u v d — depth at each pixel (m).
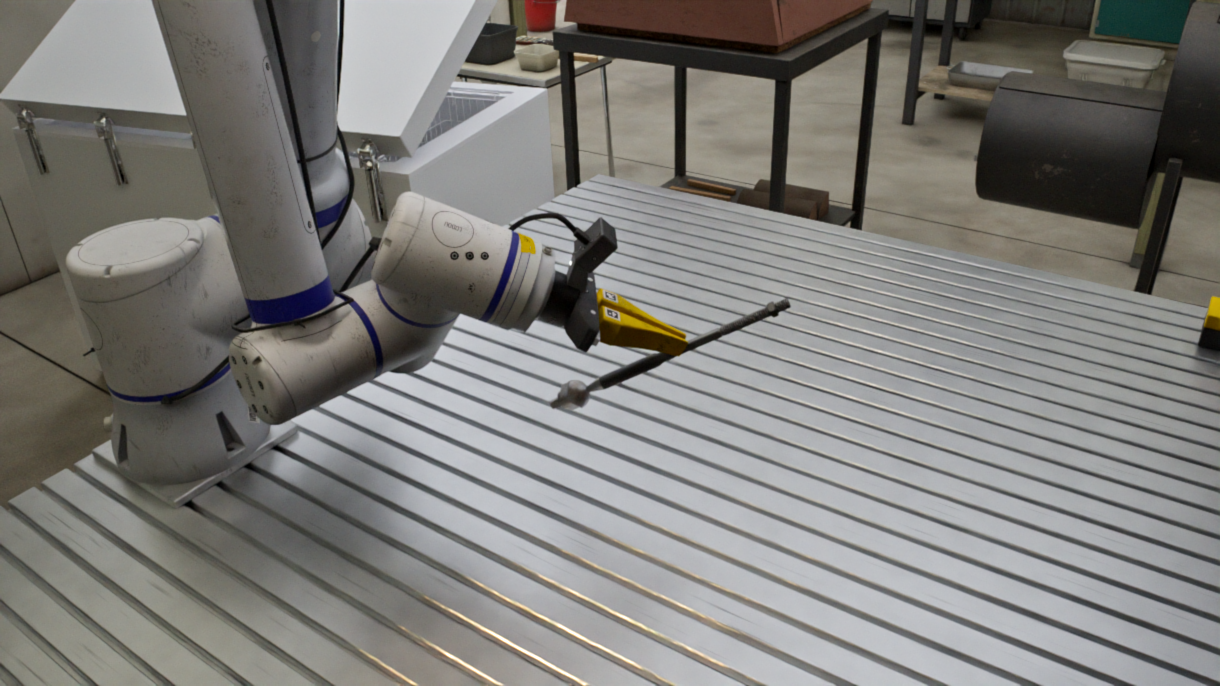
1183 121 2.160
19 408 2.807
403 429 1.258
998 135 2.466
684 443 1.209
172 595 1.004
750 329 1.453
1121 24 5.830
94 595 1.006
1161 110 2.288
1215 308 1.349
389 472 1.189
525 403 1.301
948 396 1.277
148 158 2.372
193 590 1.011
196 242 1.099
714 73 5.782
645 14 2.693
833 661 0.898
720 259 1.670
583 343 0.964
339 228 1.183
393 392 1.351
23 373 2.985
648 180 4.242
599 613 0.966
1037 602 0.950
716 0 2.547
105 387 2.894
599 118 5.068
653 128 4.886
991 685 0.865
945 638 0.916
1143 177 2.296
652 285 1.593
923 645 0.910
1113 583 0.973
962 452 1.170
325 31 1.008
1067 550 1.012
